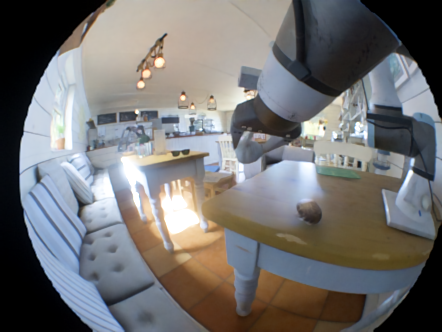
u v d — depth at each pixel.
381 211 0.163
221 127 8.099
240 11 0.682
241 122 0.150
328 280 0.168
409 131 0.091
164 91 3.054
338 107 4.402
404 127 0.100
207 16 0.740
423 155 0.064
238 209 0.244
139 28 0.619
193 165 1.009
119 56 0.952
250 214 0.226
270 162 1.880
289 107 0.090
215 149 4.381
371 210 0.177
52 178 0.239
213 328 0.383
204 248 1.035
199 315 0.462
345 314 0.270
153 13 0.478
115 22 0.316
